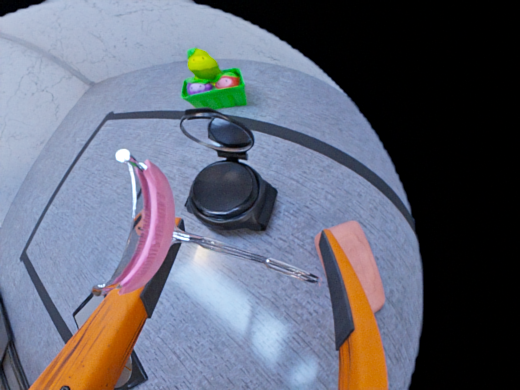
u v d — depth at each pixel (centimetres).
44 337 44.2
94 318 7.0
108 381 6.2
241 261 21.6
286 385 16.1
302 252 17.1
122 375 28.5
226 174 19.7
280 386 16.5
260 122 20.5
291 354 16.5
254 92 20.7
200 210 22.2
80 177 47.5
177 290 26.4
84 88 65.4
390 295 9.0
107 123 46.2
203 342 23.0
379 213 9.7
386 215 8.8
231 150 18.3
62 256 44.9
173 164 30.0
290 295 17.5
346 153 11.9
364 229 11.7
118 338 6.4
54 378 5.7
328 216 15.0
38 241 54.6
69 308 40.0
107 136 44.4
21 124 64.1
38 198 62.3
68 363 6.0
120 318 6.7
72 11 16.8
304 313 16.3
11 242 70.3
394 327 8.1
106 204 38.7
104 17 20.4
